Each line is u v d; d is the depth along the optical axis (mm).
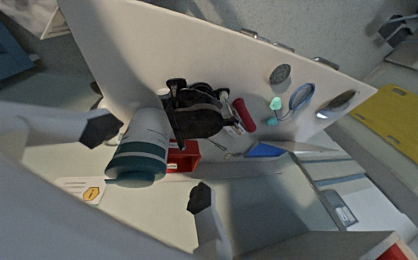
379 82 1235
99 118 57
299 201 594
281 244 411
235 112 315
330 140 2865
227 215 473
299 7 775
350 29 913
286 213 534
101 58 185
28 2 196
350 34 945
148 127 231
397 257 240
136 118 246
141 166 177
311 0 749
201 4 716
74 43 770
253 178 627
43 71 811
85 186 417
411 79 1012
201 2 708
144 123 234
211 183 552
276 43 455
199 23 168
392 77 1138
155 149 211
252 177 630
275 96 303
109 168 170
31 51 757
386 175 1059
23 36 688
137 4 143
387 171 1055
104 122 58
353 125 1453
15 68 645
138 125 229
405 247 254
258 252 381
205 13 753
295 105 342
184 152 363
